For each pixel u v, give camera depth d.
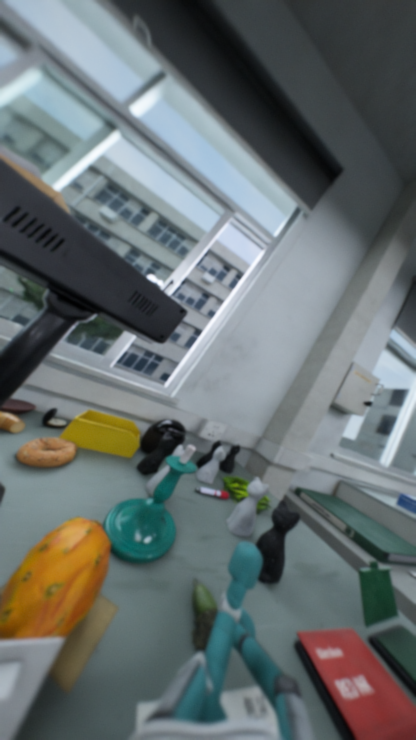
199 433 0.626
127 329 0.235
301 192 0.801
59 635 0.107
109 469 0.344
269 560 0.234
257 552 0.145
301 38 0.793
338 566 0.310
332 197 0.896
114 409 0.576
